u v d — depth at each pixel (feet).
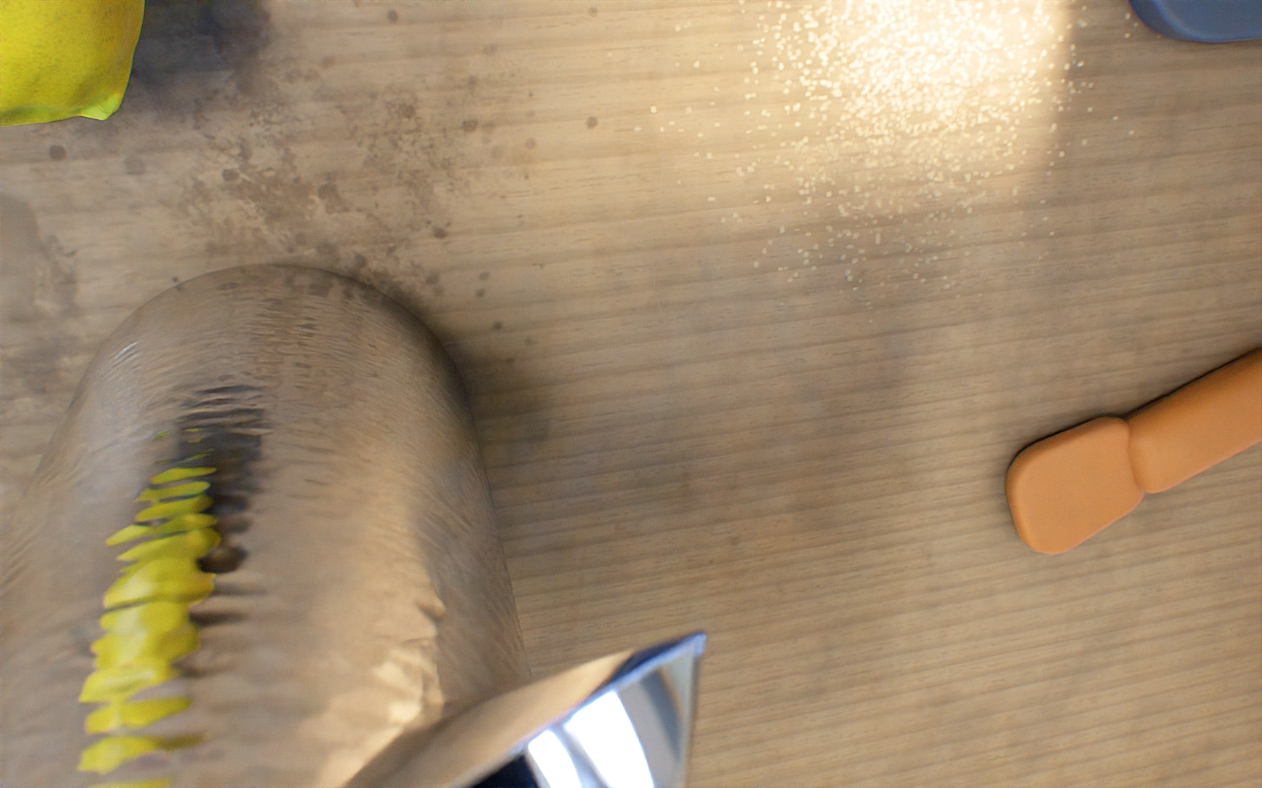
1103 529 1.326
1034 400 1.230
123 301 0.951
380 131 0.952
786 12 1.002
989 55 1.066
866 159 1.069
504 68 0.958
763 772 1.334
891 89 1.049
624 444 1.123
